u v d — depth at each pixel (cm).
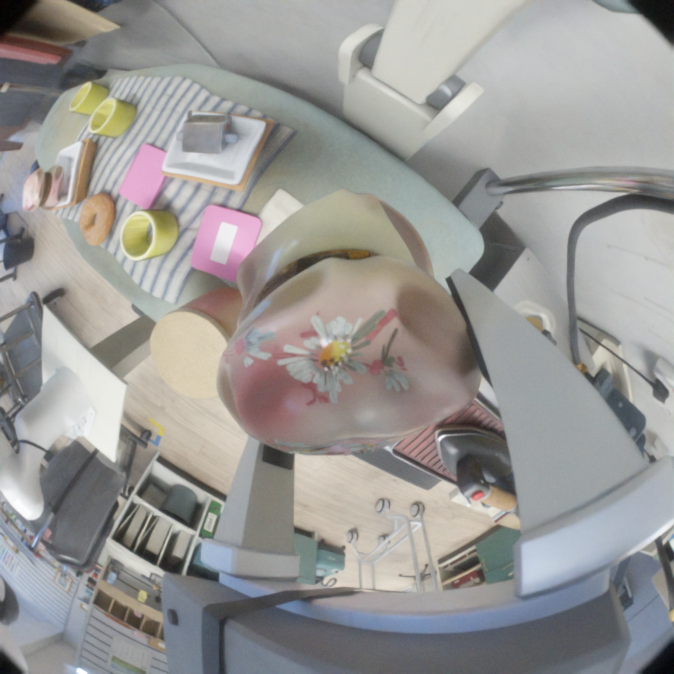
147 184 29.6
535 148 24.4
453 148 43.1
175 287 36.5
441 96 14.3
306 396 6.6
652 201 7.4
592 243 30.2
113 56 38.0
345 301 5.1
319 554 190.2
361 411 6.6
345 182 31.6
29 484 22.6
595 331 51.1
